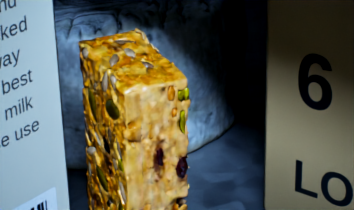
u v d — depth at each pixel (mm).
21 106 307
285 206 410
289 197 407
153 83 316
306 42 372
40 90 311
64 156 327
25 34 300
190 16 441
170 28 433
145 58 332
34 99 310
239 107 488
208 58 449
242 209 423
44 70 310
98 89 332
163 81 317
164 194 336
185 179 337
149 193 333
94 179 359
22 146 313
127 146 321
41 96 312
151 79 318
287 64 381
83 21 443
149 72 322
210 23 446
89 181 367
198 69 445
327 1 360
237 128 484
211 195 433
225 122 476
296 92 384
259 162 456
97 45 340
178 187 337
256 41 571
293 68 380
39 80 310
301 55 376
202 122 462
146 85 315
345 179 386
